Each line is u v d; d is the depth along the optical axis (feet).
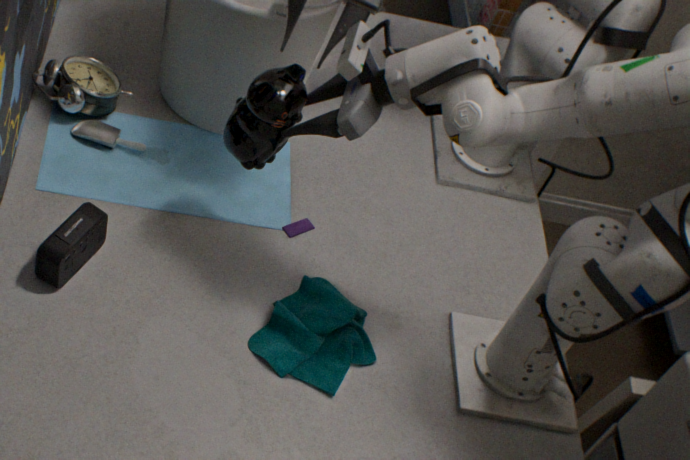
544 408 5.082
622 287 4.102
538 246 5.871
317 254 5.516
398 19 7.025
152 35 6.426
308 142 6.067
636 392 7.044
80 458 4.495
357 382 5.030
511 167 6.139
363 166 6.023
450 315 5.369
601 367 8.586
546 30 5.403
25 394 4.646
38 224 5.288
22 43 4.992
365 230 5.696
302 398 4.911
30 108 5.814
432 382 5.115
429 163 6.148
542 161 6.187
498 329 5.354
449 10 11.497
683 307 8.052
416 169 6.093
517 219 5.981
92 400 4.690
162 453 4.585
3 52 4.400
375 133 6.230
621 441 7.180
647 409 6.924
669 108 3.771
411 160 6.135
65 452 4.500
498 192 6.051
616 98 3.854
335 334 5.146
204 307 5.148
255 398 4.861
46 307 4.969
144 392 4.769
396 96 4.392
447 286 5.544
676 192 4.155
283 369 4.964
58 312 4.964
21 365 4.738
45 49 6.142
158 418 4.695
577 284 4.225
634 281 4.059
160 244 5.356
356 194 5.864
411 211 5.859
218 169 5.775
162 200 5.546
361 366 5.096
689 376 6.515
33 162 5.556
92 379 4.761
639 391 7.053
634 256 4.034
